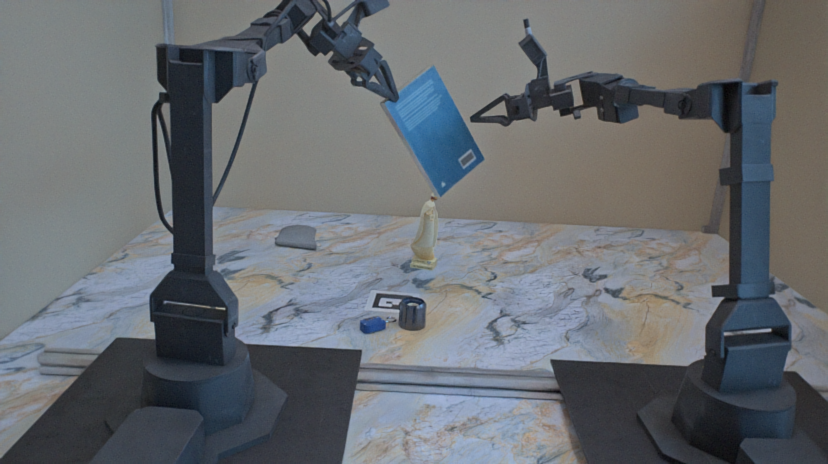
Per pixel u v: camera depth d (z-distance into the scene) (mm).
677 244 1713
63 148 1224
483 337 1157
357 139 1770
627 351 1133
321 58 1704
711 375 798
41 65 1139
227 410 790
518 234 1729
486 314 1248
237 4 1666
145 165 1600
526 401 968
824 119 1365
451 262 1506
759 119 771
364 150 1779
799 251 1430
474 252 1579
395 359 1068
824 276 1339
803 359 1136
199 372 775
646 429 840
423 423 903
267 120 1758
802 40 1458
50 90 1171
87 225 1329
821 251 1353
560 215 1828
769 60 1592
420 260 1463
